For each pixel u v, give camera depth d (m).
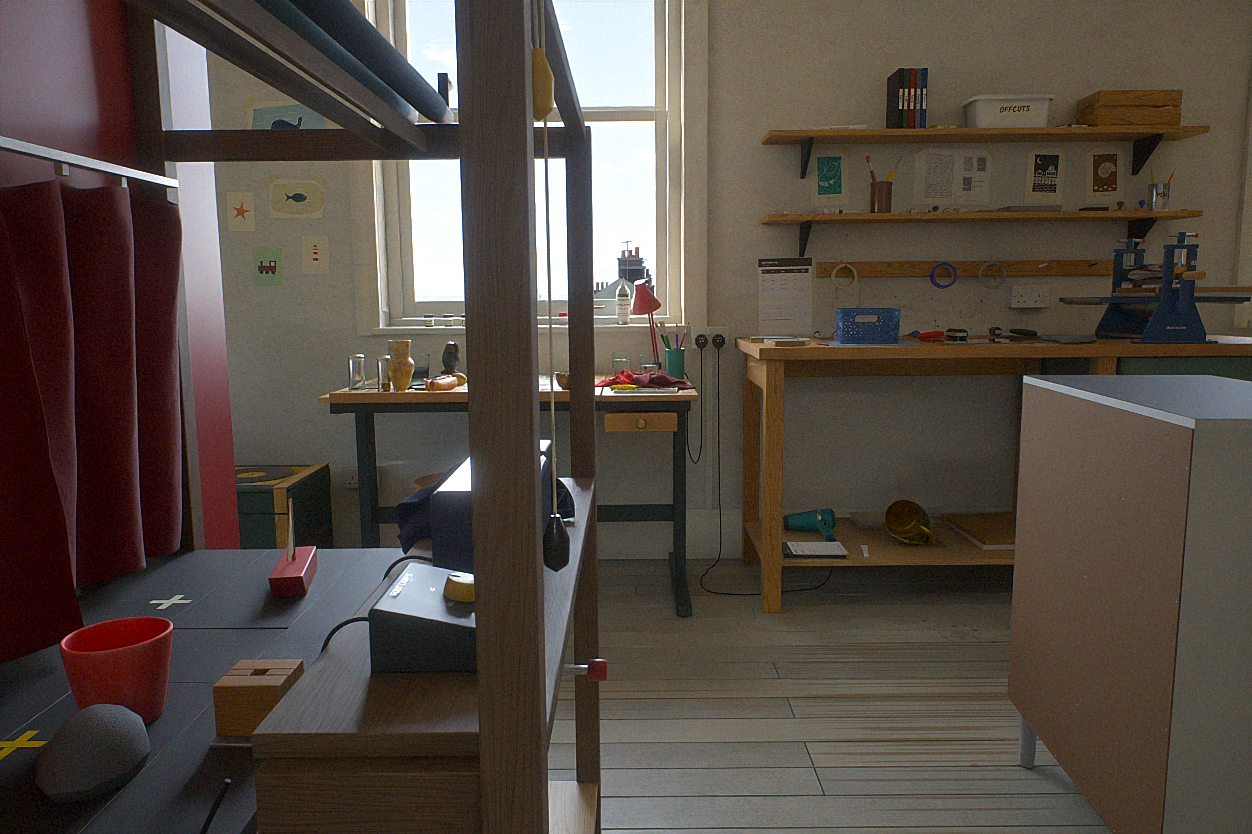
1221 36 3.450
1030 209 3.380
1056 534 1.818
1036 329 3.605
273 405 3.652
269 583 1.367
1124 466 1.528
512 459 0.611
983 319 3.600
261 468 3.473
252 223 3.551
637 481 3.693
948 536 3.345
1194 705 1.375
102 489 1.384
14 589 1.131
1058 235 3.554
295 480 3.237
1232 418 1.311
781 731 2.250
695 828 1.848
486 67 0.576
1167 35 3.450
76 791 0.825
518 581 0.622
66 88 1.358
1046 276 3.576
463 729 0.689
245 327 3.609
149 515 1.530
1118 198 3.532
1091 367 3.003
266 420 3.661
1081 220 3.500
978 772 2.050
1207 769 1.387
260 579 1.481
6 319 1.111
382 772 0.667
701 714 2.344
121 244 1.355
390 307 3.721
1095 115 3.334
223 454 1.870
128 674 0.951
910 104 3.310
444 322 3.657
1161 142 3.504
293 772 0.668
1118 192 3.529
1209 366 2.940
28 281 1.205
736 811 1.905
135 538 1.431
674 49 3.580
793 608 3.122
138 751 0.878
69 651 0.937
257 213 3.548
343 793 0.668
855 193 3.533
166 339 1.517
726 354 3.621
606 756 2.136
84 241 1.305
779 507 3.026
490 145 0.582
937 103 3.486
